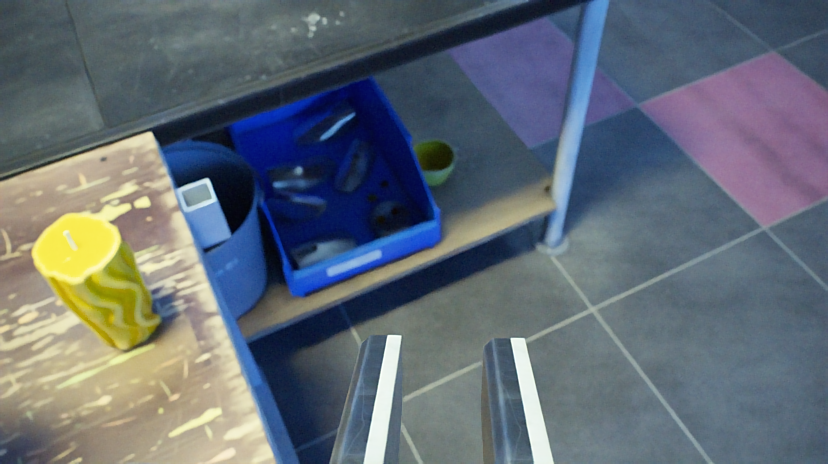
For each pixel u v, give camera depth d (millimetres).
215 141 1696
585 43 1228
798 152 1867
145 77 915
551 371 1499
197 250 747
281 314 1393
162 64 931
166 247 731
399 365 152
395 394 141
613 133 1929
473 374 1500
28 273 716
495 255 1689
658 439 1403
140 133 859
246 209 1392
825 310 1572
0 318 684
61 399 630
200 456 594
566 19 2248
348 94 1740
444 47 986
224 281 1263
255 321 1384
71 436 608
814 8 2247
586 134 1930
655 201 1778
